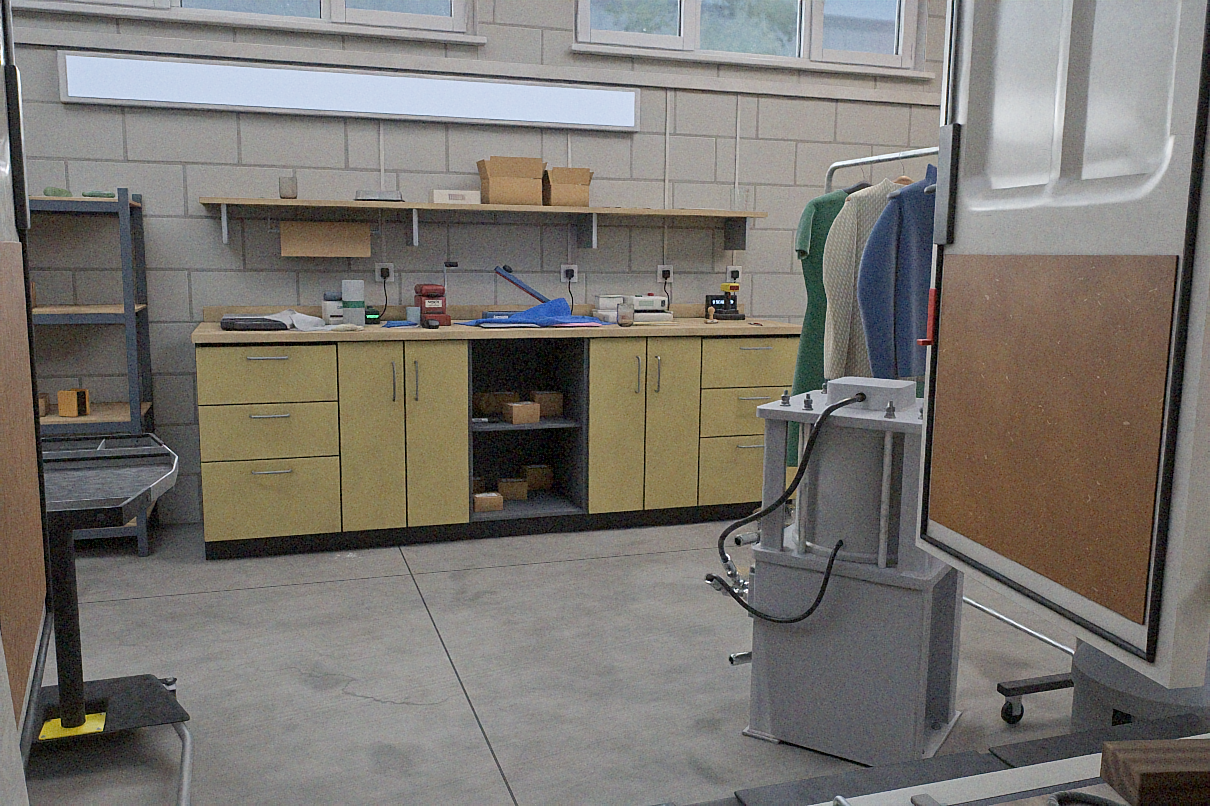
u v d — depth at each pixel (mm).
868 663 2386
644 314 4713
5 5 1505
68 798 2248
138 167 4247
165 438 4431
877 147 5335
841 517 2418
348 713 2677
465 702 2751
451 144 4638
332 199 4509
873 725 2397
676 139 4977
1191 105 1434
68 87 4075
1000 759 1349
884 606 2348
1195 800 1098
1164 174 1487
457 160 4657
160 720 2414
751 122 5091
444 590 3661
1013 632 3313
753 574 2653
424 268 4680
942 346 2096
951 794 1202
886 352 3121
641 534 4425
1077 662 2194
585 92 4744
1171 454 1475
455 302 4749
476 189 4704
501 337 4149
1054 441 1742
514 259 4807
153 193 4279
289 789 2296
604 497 4411
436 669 2966
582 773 2382
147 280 4319
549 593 3642
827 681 2448
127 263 3848
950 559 2087
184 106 4223
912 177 5428
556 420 4447
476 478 4723
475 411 4588
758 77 5066
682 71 4938
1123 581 1581
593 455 4367
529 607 3495
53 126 4127
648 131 4927
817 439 2447
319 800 2251
